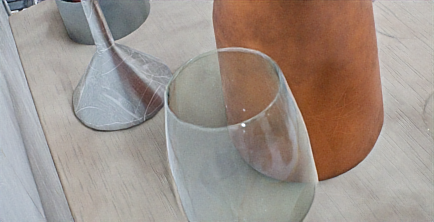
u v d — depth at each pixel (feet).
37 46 1.851
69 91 1.667
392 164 1.299
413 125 1.364
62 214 2.110
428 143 1.320
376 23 1.641
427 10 1.644
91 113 1.527
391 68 1.508
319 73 1.118
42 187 1.902
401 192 1.243
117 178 1.412
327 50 1.093
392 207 1.221
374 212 1.222
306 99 1.152
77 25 1.762
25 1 6.630
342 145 1.240
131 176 1.409
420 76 1.470
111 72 1.501
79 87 1.574
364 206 1.237
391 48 1.560
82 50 1.791
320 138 1.214
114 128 1.516
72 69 1.735
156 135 1.488
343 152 1.253
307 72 1.114
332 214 1.238
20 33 1.923
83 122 1.554
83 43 1.808
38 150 2.262
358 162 1.308
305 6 1.049
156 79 1.553
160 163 1.422
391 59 1.531
